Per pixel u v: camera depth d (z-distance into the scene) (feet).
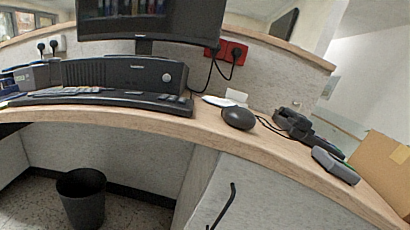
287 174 0.673
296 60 0.994
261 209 0.945
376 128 2.381
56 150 3.654
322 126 5.390
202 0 0.735
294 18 2.488
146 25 1.080
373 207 0.474
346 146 3.964
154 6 0.904
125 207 3.771
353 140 3.541
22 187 4.204
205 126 0.738
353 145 3.575
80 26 1.207
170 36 1.110
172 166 3.004
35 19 6.324
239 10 4.796
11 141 3.405
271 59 1.147
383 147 0.574
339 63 3.264
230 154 0.797
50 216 3.552
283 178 0.736
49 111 0.920
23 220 3.464
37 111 0.940
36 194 4.012
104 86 1.212
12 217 3.513
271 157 0.661
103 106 0.891
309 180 0.623
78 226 3.154
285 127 1.046
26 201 3.852
